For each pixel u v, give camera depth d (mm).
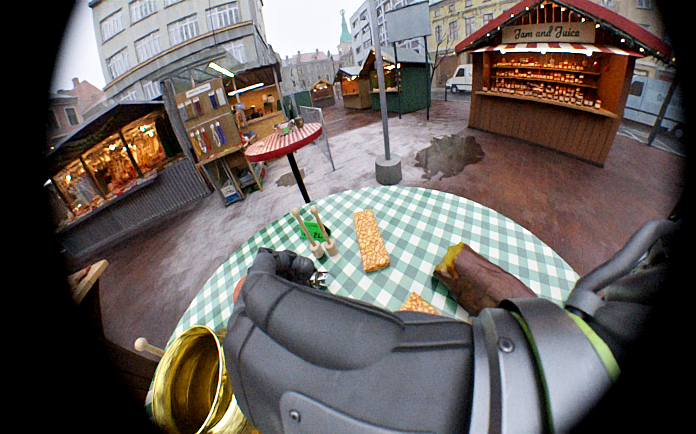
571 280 77
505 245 169
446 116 4931
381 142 3523
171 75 1024
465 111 5361
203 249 1179
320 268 203
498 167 1877
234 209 1902
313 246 214
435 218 258
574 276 78
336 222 290
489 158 2144
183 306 566
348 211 315
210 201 2143
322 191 2129
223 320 112
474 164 2089
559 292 78
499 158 2077
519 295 78
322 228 199
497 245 175
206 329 54
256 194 2243
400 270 187
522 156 1959
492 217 222
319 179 2442
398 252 214
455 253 152
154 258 851
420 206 294
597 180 883
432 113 5577
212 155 1622
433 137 3339
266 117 3118
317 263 212
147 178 1296
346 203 339
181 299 609
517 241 165
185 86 1383
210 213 1816
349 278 187
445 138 3187
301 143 922
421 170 2228
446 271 144
